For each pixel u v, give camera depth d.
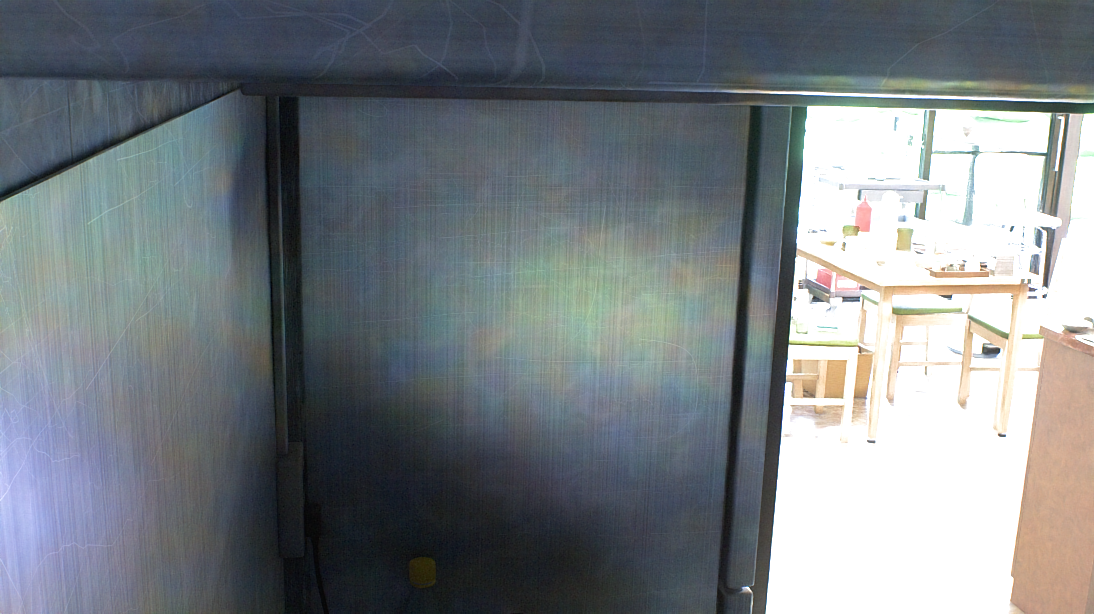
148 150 0.445
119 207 0.384
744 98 0.242
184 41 0.181
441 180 1.350
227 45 0.183
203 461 0.606
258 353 1.025
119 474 0.377
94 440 0.339
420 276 1.373
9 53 0.177
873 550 3.618
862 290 6.766
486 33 0.190
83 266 0.329
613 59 0.195
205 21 0.181
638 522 1.508
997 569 3.499
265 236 1.147
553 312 1.415
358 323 1.372
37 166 0.293
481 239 1.376
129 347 0.399
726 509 1.553
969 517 3.897
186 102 0.588
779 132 1.415
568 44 0.193
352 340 1.376
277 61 0.185
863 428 4.813
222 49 0.183
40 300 0.280
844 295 6.748
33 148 0.290
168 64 0.182
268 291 1.182
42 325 0.282
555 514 1.482
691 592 1.549
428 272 1.374
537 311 1.411
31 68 0.178
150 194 0.448
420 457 1.428
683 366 1.466
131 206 0.407
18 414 0.259
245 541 0.853
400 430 1.415
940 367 5.801
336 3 0.184
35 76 0.180
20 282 0.263
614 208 1.398
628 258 1.417
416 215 1.354
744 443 1.509
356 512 1.430
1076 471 2.982
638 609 1.539
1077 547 2.980
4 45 0.176
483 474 1.450
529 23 0.191
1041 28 0.209
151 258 0.449
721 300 1.454
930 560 3.554
